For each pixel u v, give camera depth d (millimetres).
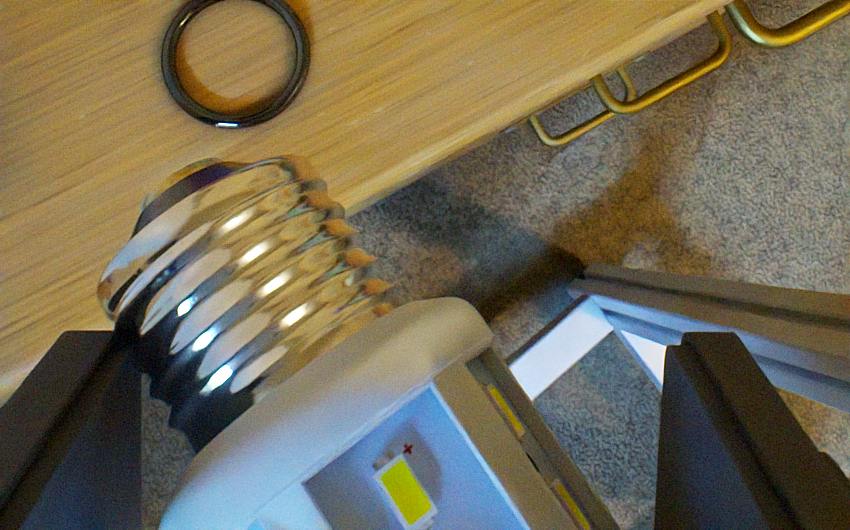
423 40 224
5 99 209
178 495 89
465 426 89
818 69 1145
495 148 1072
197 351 94
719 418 91
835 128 1132
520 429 99
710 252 1080
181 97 211
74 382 90
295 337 94
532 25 228
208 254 96
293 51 219
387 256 1031
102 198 207
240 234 97
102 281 99
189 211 97
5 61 210
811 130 1128
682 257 1074
